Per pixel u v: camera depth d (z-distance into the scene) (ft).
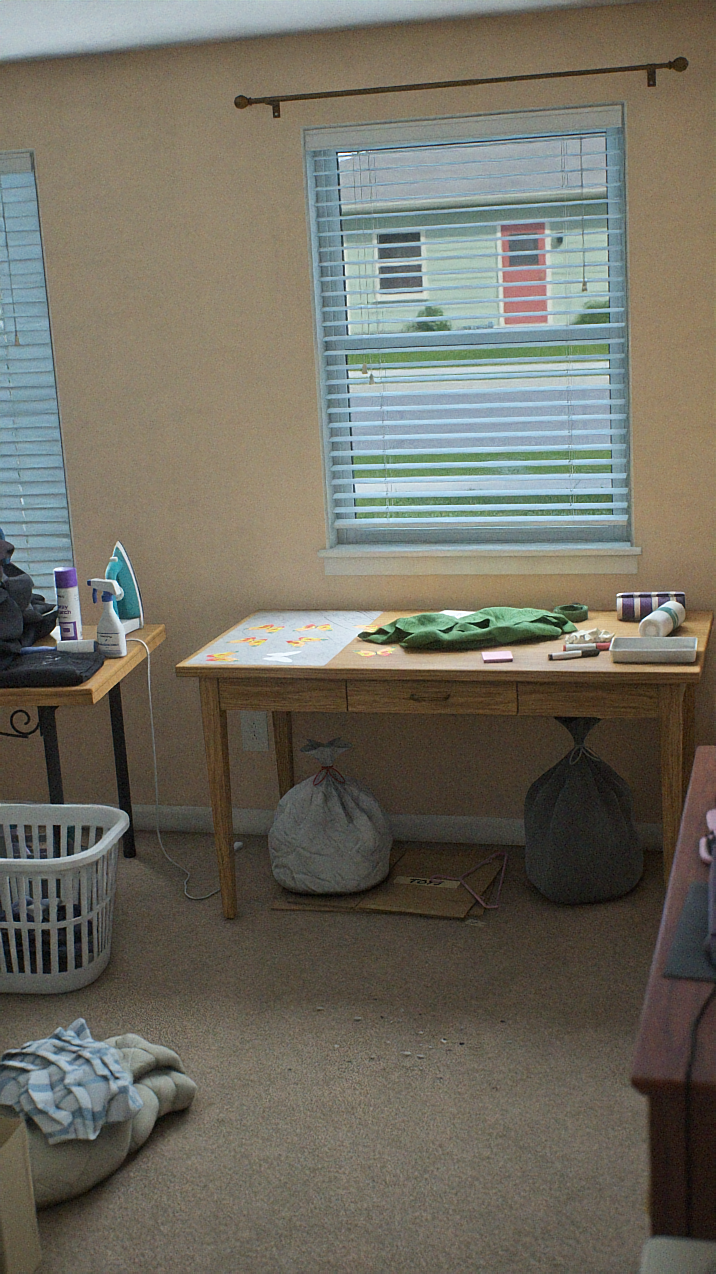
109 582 14.846
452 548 15.859
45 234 16.195
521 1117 11.254
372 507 16.156
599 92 14.516
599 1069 11.848
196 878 16.014
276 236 15.592
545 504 15.707
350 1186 10.536
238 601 16.607
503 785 16.339
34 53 15.260
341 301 15.960
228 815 14.710
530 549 15.585
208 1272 9.720
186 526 16.557
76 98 15.777
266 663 14.172
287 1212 10.288
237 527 16.415
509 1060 12.056
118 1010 13.244
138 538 16.727
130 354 16.267
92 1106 10.546
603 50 14.422
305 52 15.103
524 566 15.695
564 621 14.762
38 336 16.615
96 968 13.761
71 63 15.706
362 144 15.139
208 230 15.752
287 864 15.192
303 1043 12.503
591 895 14.707
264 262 15.684
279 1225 10.154
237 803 17.165
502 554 15.659
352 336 15.756
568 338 15.385
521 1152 10.818
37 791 17.766
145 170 15.771
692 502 15.174
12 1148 9.540
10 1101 10.773
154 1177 10.773
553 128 14.670
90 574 16.968
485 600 15.923
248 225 15.637
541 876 14.872
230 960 14.075
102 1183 10.737
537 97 14.663
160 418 16.348
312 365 15.806
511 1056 12.114
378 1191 10.461
